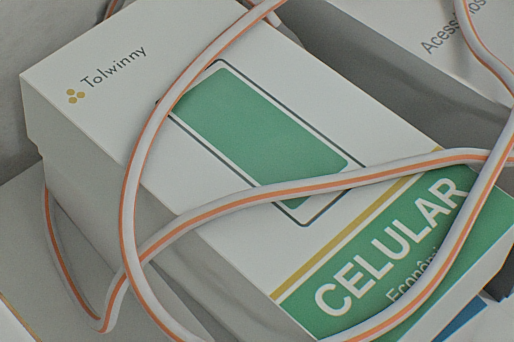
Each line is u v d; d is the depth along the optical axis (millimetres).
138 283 347
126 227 355
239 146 378
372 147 378
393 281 339
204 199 361
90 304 432
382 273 341
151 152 376
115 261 438
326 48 453
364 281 339
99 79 401
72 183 427
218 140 380
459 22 442
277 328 341
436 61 434
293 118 387
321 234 351
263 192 350
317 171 370
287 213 357
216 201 349
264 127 384
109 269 458
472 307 389
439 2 459
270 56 410
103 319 382
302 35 460
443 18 452
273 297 334
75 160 403
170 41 415
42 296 448
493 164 362
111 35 418
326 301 333
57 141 408
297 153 376
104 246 441
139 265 351
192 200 361
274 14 438
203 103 392
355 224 354
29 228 473
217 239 350
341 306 332
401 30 447
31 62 474
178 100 393
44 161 459
